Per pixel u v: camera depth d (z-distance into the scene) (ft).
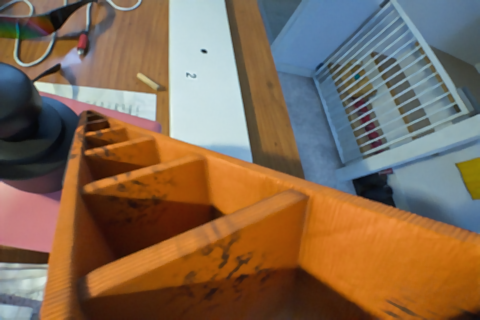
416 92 5.158
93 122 0.210
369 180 4.724
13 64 0.740
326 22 4.385
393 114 4.898
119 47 0.926
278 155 0.986
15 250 0.549
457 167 4.116
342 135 5.224
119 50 0.920
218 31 1.101
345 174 4.660
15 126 0.167
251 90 1.092
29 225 0.268
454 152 4.172
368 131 4.798
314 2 4.153
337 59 5.482
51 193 0.280
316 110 5.559
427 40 5.052
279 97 1.142
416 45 5.068
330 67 5.289
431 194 4.524
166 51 1.006
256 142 0.972
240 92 1.060
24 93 0.165
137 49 0.954
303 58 5.345
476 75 5.777
